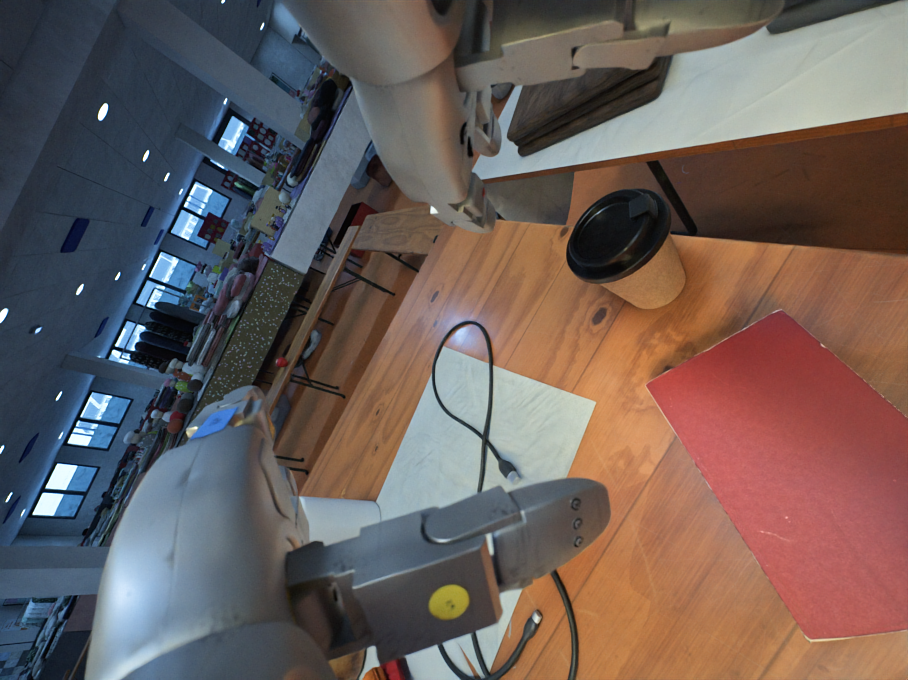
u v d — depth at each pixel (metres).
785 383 0.240
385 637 0.091
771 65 0.352
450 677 0.372
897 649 0.187
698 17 0.101
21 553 3.876
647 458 0.309
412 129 0.130
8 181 3.010
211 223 12.993
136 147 6.321
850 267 0.256
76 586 4.030
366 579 0.088
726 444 0.251
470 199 0.204
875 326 0.236
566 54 0.113
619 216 0.301
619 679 0.268
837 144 0.932
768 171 1.034
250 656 0.061
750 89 0.359
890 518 0.188
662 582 0.270
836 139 0.937
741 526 0.230
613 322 0.382
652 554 0.281
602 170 1.537
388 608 0.089
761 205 1.015
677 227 1.181
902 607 0.176
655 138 0.426
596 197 1.505
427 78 0.113
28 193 3.177
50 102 3.026
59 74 3.015
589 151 0.506
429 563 0.089
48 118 3.042
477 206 0.211
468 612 0.094
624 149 0.457
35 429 8.711
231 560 0.082
